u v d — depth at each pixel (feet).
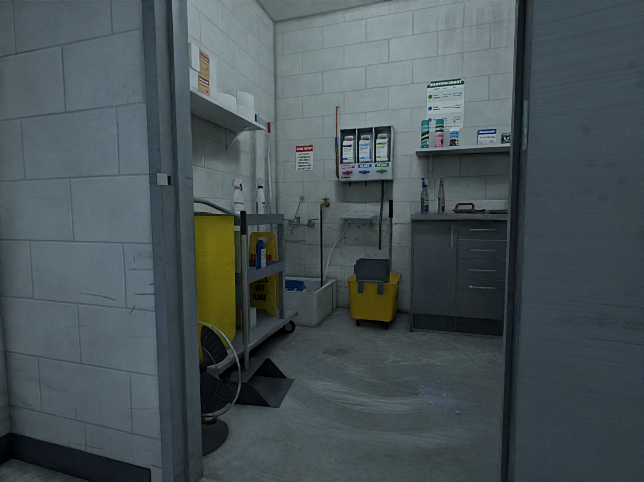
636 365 1.960
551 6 2.037
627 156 1.916
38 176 3.660
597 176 1.987
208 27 7.601
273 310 8.146
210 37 7.676
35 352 3.881
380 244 9.456
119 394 3.553
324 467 3.954
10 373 4.036
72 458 3.809
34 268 3.784
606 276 1.999
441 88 9.432
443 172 9.586
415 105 9.671
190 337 3.589
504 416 2.605
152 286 3.320
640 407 1.964
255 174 9.538
